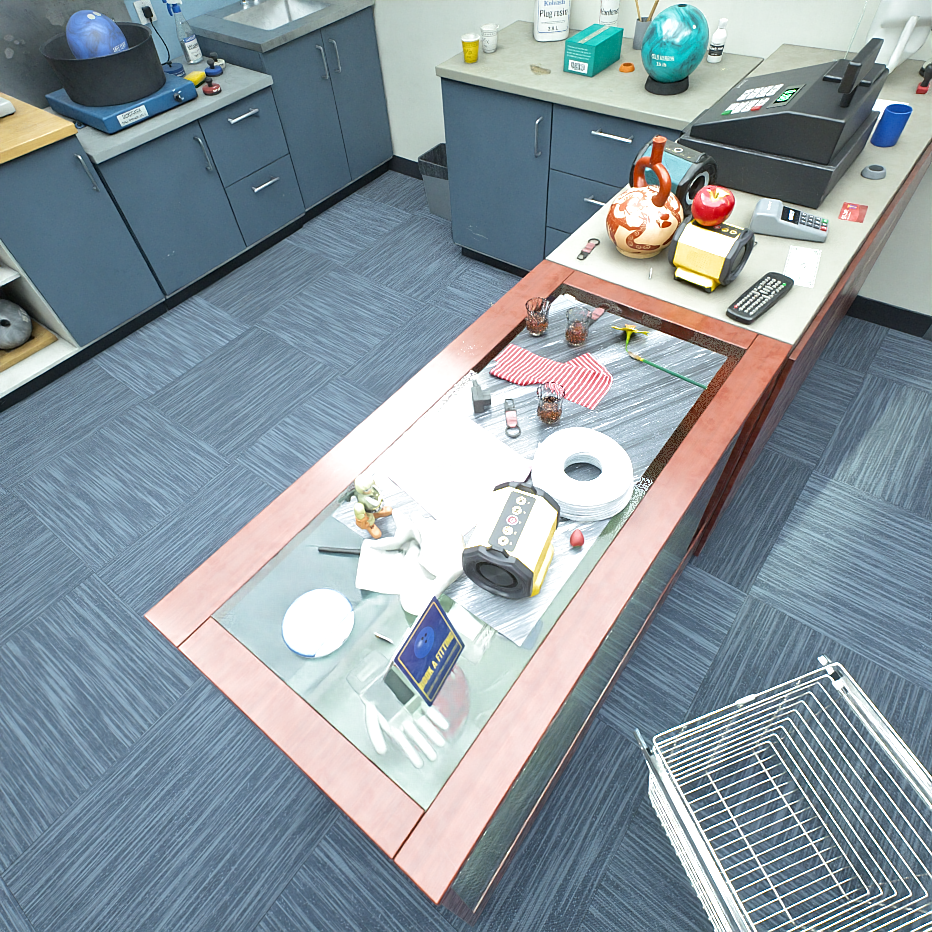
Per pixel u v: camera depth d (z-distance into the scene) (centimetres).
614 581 93.5
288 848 156.3
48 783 170.3
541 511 88.6
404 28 316.3
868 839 150.2
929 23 181.6
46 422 261.0
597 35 228.2
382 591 94.5
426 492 106.3
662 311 133.7
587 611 90.7
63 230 247.6
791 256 142.7
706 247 130.3
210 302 309.0
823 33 215.6
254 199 309.3
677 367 122.2
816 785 157.7
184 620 94.2
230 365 277.2
